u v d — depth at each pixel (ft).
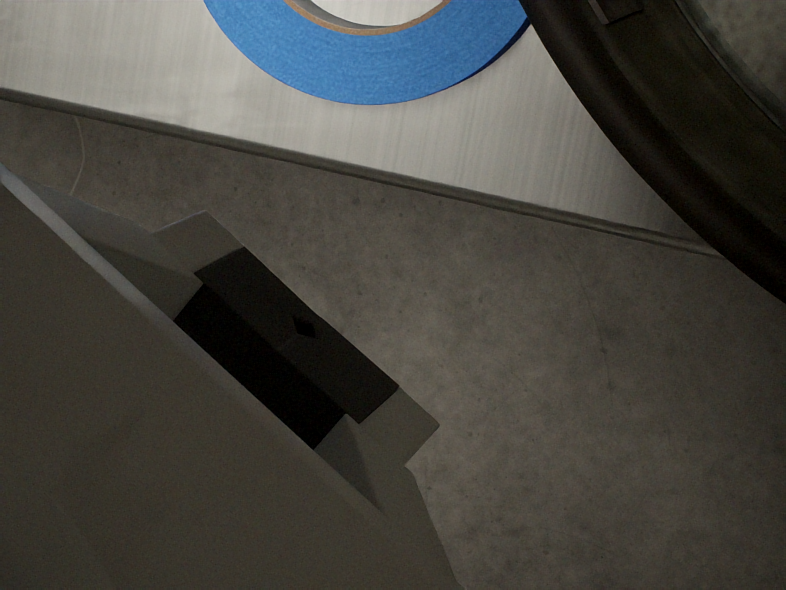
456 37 2.212
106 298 0.454
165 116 2.374
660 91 1.294
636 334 5.304
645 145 1.260
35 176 5.644
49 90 2.404
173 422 0.430
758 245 1.258
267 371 0.584
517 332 5.383
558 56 1.263
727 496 5.320
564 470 5.417
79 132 5.589
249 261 0.620
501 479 5.465
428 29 2.218
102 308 0.449
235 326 0.584
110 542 0.377
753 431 5.273
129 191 5.583
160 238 0.586
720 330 5.248
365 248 5.445
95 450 0.400
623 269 5.283
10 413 0.389
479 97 2.279
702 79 1.330
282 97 2.335
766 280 1.260
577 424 5.386
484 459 5.467
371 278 5.456
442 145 2.299
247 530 0.415
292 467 0.451
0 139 5.651
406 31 2.225
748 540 5.327
